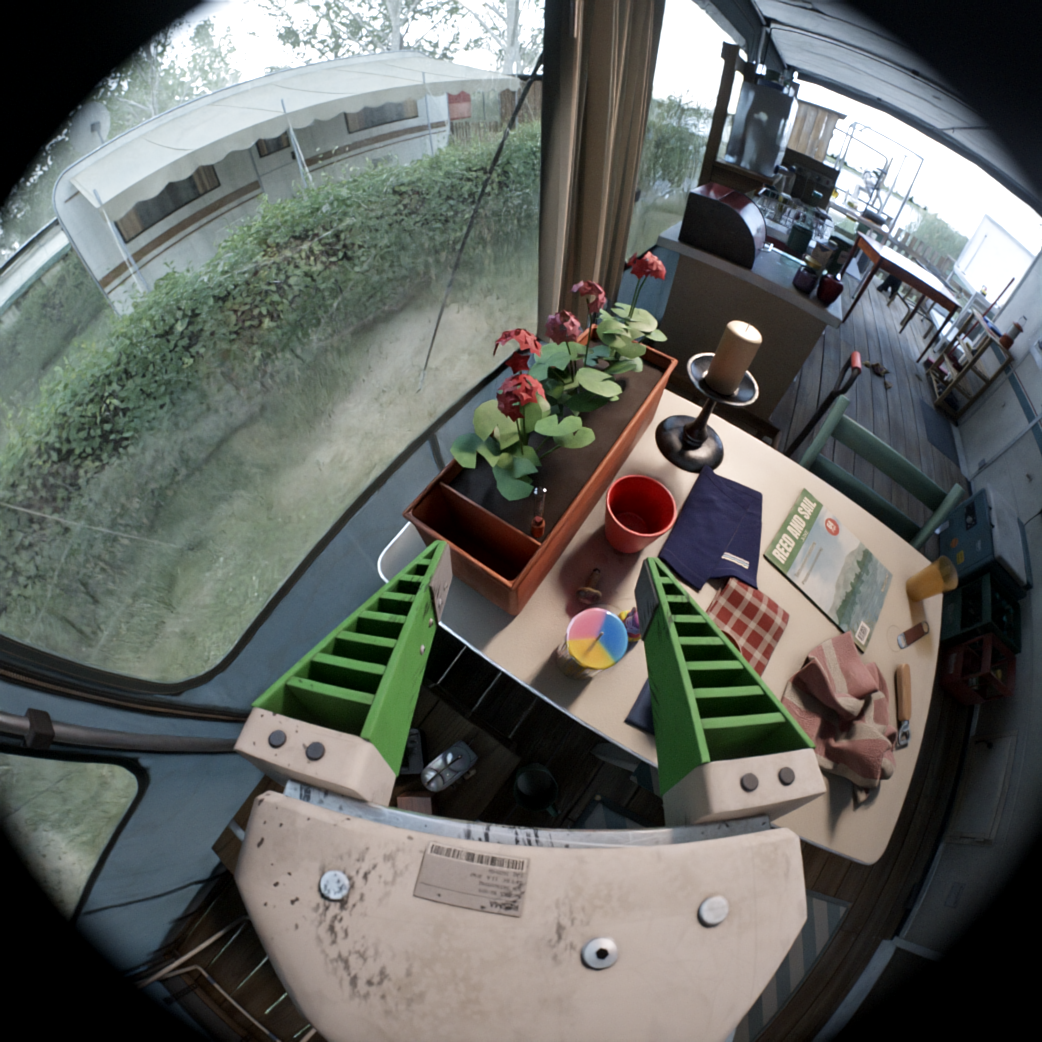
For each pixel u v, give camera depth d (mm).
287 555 1895
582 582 595
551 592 587
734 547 616
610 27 280
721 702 86
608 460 515
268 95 1825
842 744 423
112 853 310
